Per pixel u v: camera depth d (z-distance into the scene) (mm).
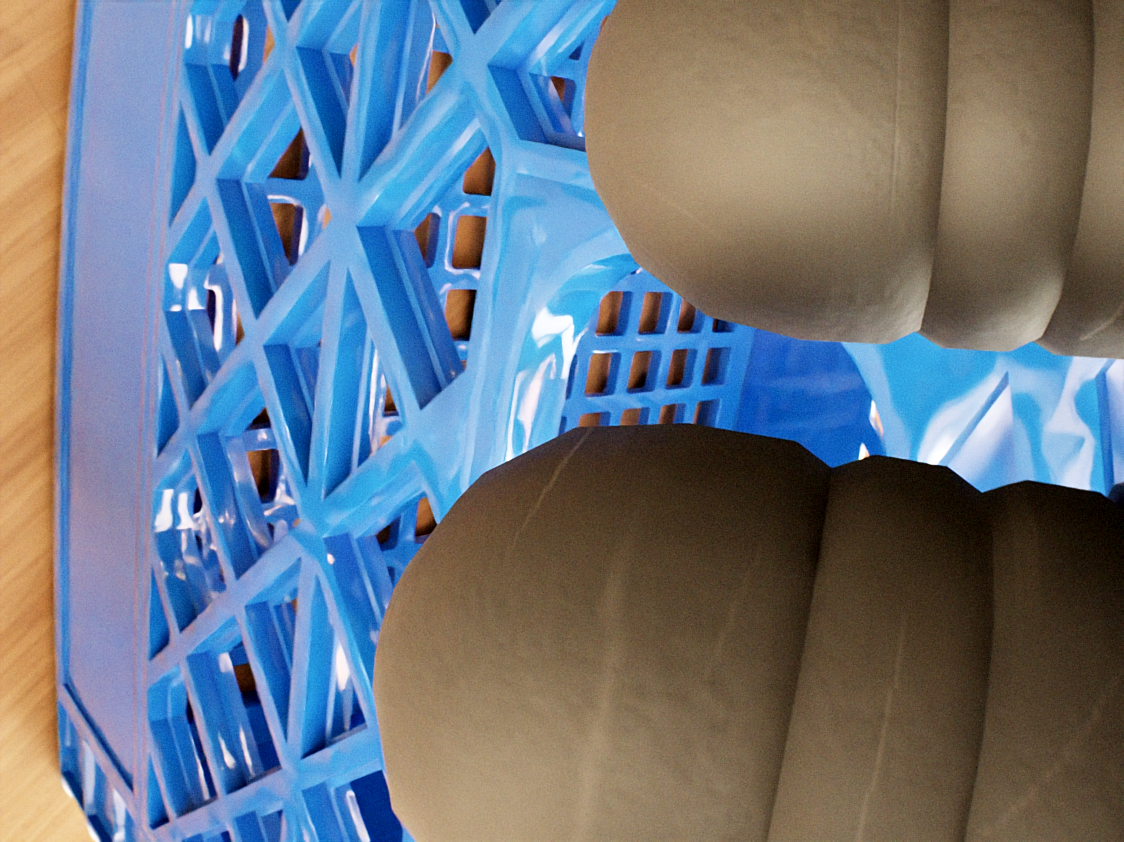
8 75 234
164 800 227
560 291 117
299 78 155
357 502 151
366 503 151
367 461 148
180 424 211
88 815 280
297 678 171
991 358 80
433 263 334
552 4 116
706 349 457
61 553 270
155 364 206
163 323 201
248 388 183
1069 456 76
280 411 167
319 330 170
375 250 146
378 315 143
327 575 160
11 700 286
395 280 146
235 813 197
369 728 155
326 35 156
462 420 131
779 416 475
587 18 119
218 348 287
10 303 253
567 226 114
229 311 286
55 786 306
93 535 250
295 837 178
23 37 233
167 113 194
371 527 159
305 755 174
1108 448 76
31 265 254
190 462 205
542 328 121
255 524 191
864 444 443
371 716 154
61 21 239
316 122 152
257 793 188
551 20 119
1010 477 83
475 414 129
